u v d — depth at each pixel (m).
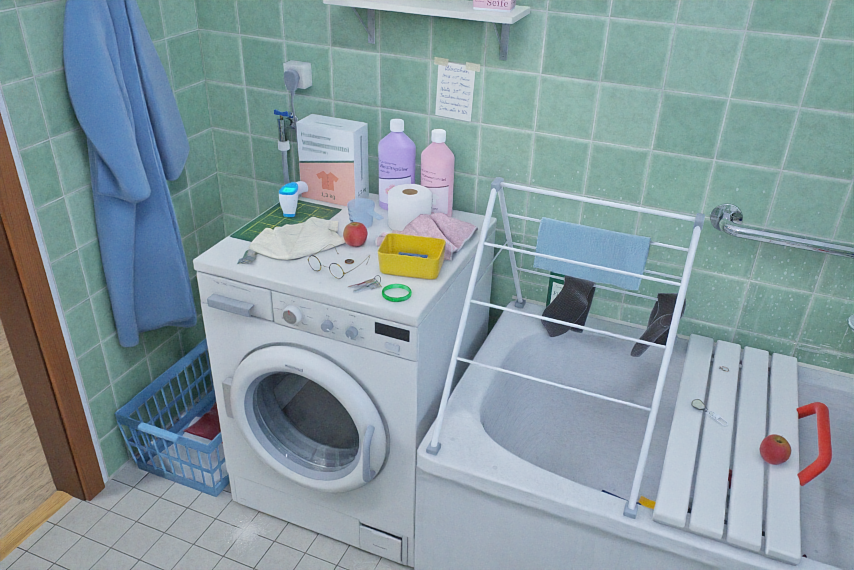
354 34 2.041
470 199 2.141
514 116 1.971
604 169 1.943
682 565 1.511
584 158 1.950
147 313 2.171
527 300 2.223
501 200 1.731
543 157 1.993
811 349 1.954
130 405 2.277
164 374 2.398
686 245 1.953
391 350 1.684
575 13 1.791
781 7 1.618
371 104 2.122
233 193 2.485
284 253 1.802
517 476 1.604
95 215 1.983
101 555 2.072
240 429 1.972
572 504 1.540
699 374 1.879
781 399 1.802
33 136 1.781
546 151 1.982
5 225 1.763
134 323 2.134
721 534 1.447
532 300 2.219
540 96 1.918
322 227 1.922
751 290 1.942
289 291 1.722
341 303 1.676
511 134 1.998
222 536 2.138
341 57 2.089
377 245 1.874
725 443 1.662
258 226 1.956
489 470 1.617
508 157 2.033
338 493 2.011
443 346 1.840
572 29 1.809
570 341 2.107
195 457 2.395
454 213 2.065
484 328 2.192
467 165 2.094
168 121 2.041
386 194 2.044
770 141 1.753
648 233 1.979
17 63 1.701
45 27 1.747
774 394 1.818
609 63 1.813
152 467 2.316
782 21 1.630
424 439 1.696
